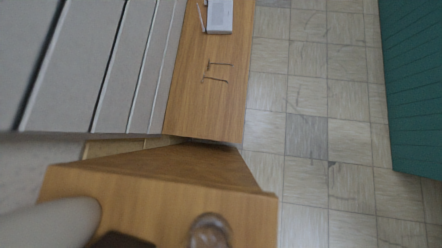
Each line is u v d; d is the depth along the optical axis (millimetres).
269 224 207
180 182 227
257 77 1196
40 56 206
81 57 249
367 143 1075
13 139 180
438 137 824
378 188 1017
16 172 201
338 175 1041
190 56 678
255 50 1242
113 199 220
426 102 892
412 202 995
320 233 978
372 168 1042
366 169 1042
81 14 242
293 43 1243
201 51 681
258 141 1102
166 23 519
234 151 774
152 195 219
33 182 220
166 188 220
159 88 521
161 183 222
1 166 187
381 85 1152
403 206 992
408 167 944
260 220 208
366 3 1292
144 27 403
